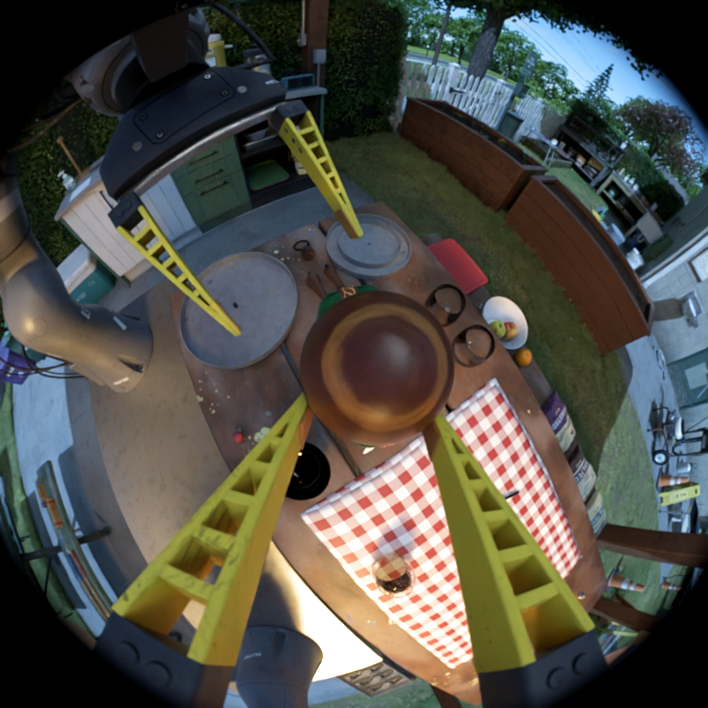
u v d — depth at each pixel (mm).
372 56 1239
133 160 64
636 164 1939
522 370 913
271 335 508
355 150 2034
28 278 141
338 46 1042
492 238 1788
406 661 269
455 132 1673
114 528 753
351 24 837
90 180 567
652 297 1755
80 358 312
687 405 1394
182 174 969
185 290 108
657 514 998
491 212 1866
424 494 448
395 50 1206
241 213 1587
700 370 1136
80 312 284
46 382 931
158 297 595
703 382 1086
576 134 2575
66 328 244
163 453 459
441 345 68
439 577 378
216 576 367
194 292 111
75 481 772
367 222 657
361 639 345
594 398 1419
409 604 348
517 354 888
